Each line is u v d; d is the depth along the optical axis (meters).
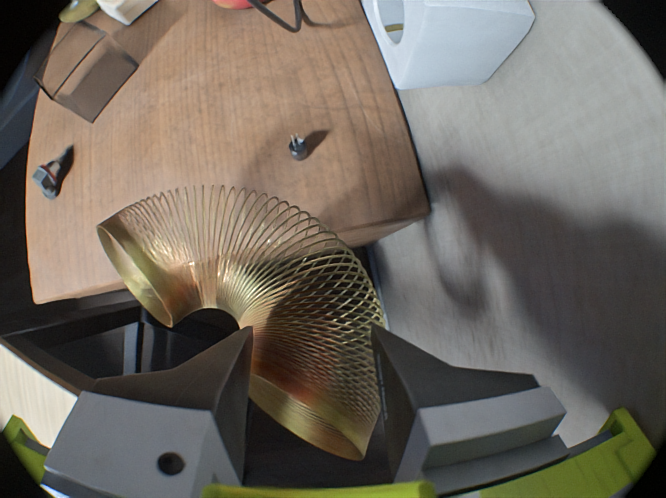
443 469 0.062
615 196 0.075
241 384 0.100
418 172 0.264
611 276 0.083
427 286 0.340
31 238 0.261
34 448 0.052
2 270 0.772
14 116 0.626
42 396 0.226
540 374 0.139
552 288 0.123
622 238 0.075
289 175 0.263
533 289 0.139
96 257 0.261
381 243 0.589
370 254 0.730
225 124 0.263
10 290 0.773
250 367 0.118
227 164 0.263
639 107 0.052
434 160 0.235
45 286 0.261
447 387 0.078
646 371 0.065
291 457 0.780
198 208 0.263
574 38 0.064
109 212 0.262
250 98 0.263
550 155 0.104
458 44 0.095
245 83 0.263
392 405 0.092
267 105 0.264
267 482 0.779
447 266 0.264
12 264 0.773
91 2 0.226
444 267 0.272
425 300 0.360
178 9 0.263
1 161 0.740
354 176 0.264
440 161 0.223
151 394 0.070
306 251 0.451
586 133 0.080
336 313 0.783
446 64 0.110
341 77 0.264
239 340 0.111
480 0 0.073
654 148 0.052
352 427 0.113
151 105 0.263
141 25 0.263
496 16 0.077
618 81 0.056
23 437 0.054
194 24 0.263
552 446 0.062
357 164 0.264
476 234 0.195
